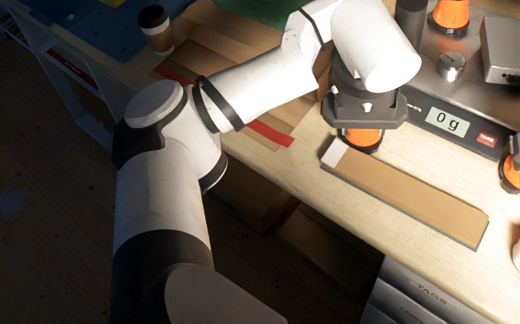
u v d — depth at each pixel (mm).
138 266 342
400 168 662
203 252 364
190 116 521
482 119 644
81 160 1941
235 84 526
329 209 653
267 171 733
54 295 1530
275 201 1412
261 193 1440
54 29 1183
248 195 1448
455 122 661
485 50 672
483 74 686
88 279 1543
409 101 714
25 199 1870
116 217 427
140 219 390
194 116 526
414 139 688
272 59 518
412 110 704
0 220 1824
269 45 840
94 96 1665
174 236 365
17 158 2047
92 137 2017
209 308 288
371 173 653
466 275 527
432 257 557
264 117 807
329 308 1257
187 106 521
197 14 962
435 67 726
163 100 513
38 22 1232
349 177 664
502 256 527
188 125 516
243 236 1505
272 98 516
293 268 1377
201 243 373
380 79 462
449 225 562
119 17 1125
